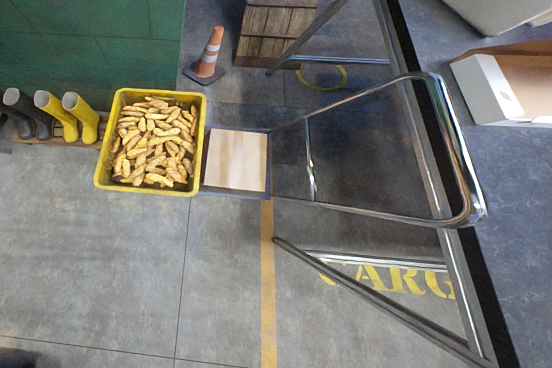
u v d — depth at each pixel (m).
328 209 1.190
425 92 0.516
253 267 1.103
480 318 0.392
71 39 0.662
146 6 0.507
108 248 1.147
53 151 1.340
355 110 1.389
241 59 1.508
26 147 1.353
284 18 1.425
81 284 1.094
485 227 0.407
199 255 1.127
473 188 0.360
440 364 0.959
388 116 1.372
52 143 1.260
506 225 0.408
